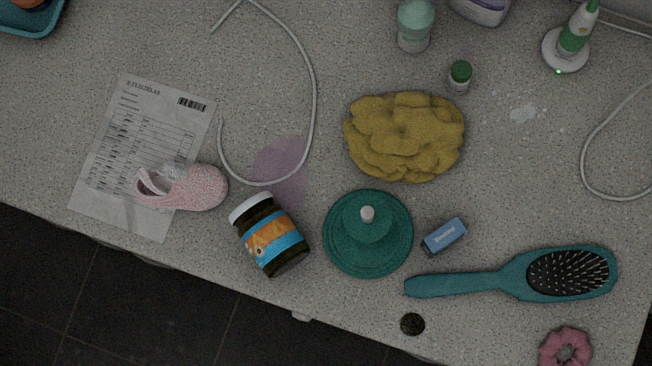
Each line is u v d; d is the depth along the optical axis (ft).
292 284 3.140
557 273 3.037
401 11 3.033
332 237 3.138
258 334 5.867
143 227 3.204
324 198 3.198
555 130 3.210
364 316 3.105
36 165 3.274
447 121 3.154
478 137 3.218
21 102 3.329
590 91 3.235
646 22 3.268
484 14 3.173
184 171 3.112
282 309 5.894
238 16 3.357
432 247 2.987
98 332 5.916
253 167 3.233
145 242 3.195
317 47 3.317
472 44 3.292
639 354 5.718
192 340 5.878
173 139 3.266
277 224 3.005
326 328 5.855
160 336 5.892
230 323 5.894
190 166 3.148
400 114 3.141
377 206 2.784
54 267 6.022
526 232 3.139
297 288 3.136
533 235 3.136
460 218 3.161
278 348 5.842
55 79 3.341
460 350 3.065
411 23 3.022
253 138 3.256
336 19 3.336
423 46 3.238
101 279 5.990
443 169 3.141
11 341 5.927
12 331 5.941
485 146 3.210
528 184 3.174
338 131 3.246
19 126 3.310
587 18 2.853
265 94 3.288
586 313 3.070
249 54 3.323
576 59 3.208
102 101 3.313
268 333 5.866
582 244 3.121
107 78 3.331
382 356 5.800
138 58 3.342
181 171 3.107
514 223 3.148
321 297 3.126
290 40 3.327
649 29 3.275
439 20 3.317
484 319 3.083
